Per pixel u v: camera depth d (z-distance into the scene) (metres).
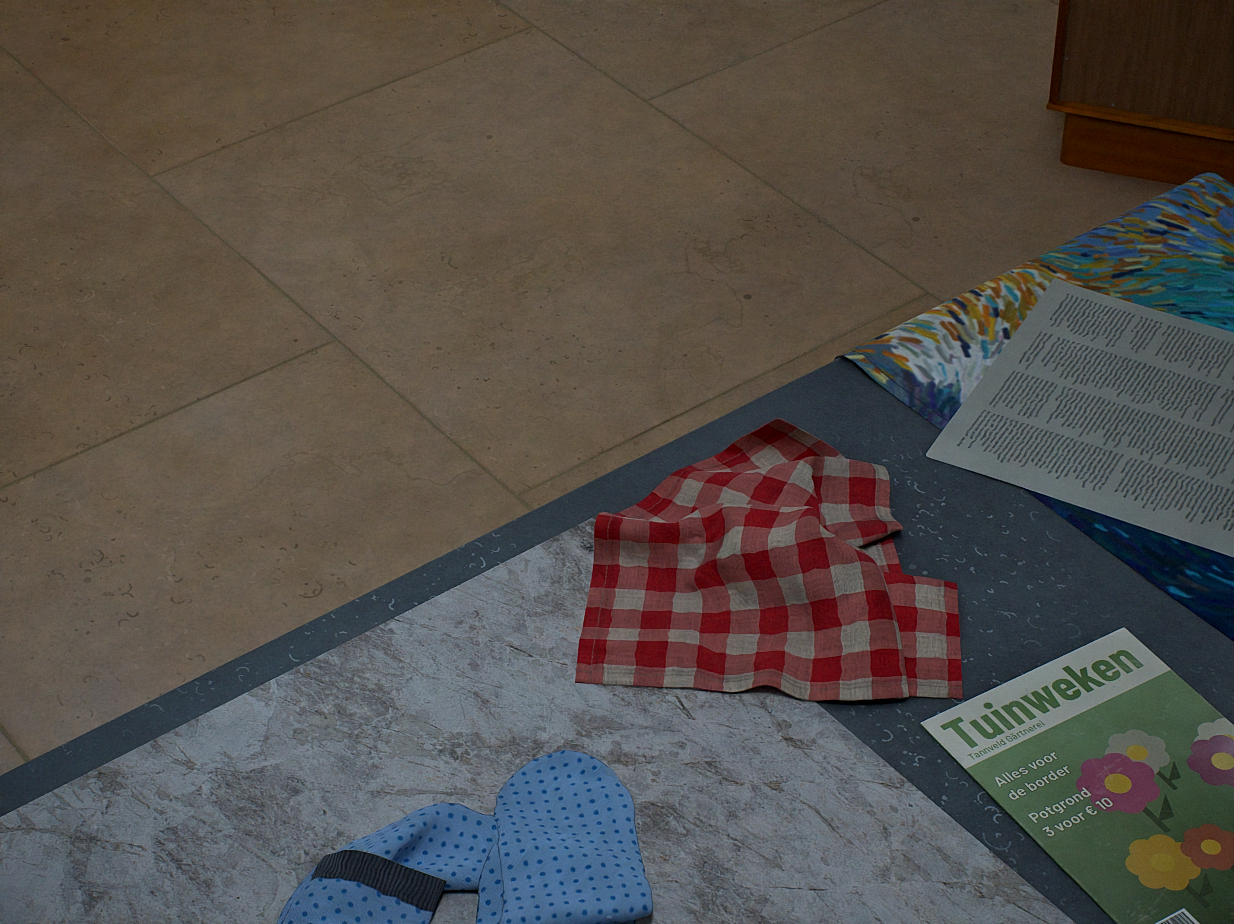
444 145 3.378
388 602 1.555
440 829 1.398
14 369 3.022
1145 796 1.423
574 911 1.343
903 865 1.389
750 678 1.493
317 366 3.019
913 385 1.708
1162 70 3.196
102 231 3.237
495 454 2.891
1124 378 1.710
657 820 1.416
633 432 2.918
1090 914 1.362
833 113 3.425
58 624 2.688
